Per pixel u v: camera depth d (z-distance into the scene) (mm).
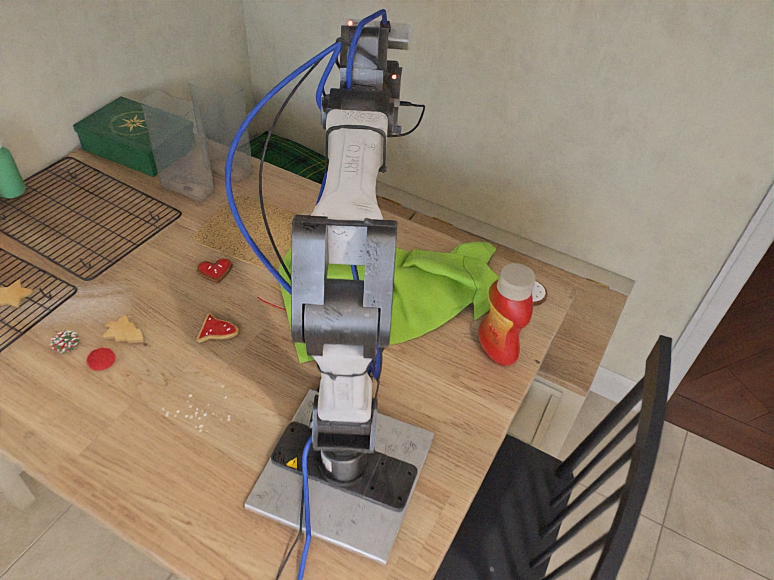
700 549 1620
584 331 1501
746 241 1403
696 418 1899
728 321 2187
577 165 1516
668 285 1594
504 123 1545
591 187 1533
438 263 1166
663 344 955
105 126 1361
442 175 1740
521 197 1654
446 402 992
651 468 808
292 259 546
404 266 1166
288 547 822
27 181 1315
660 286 1608
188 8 1557
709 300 1542
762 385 2001
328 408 748
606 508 898
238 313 1096
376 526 835
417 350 1061
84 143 1386
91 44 1358
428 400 993
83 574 1494
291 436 909
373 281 553
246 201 1306
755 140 1281
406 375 1024
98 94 1424
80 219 1242
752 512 1699
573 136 1475
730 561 1603
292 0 1633
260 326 1078
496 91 1503
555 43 1363
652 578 1562
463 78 1525
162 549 811
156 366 1009
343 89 707
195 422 942
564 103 1436
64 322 1060
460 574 1103
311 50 1702
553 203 1616
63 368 996
